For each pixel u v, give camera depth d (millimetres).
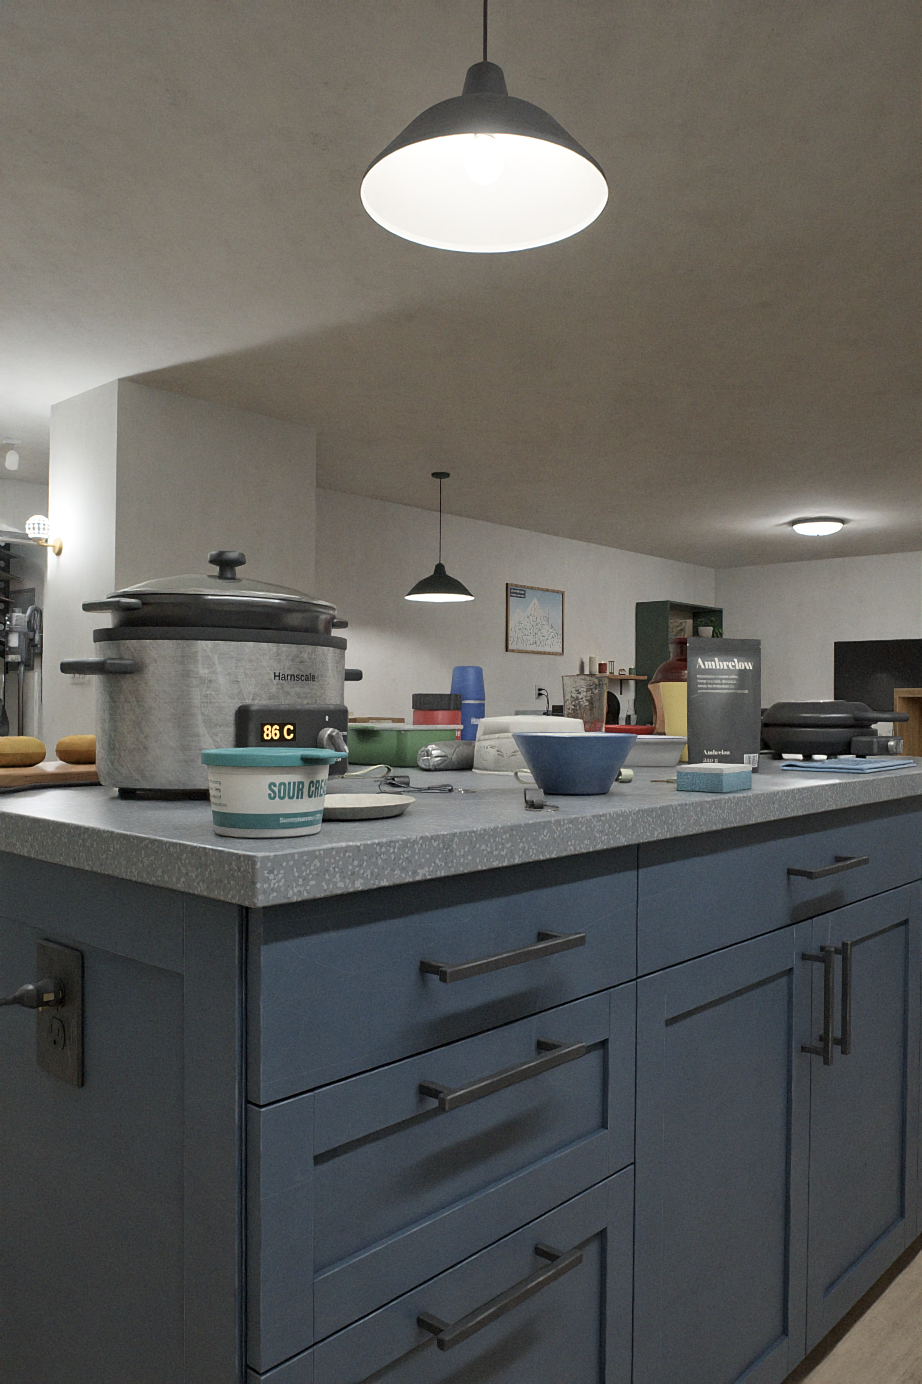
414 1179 889
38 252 3261
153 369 4425
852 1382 1561
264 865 736
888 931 1705
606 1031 1088
